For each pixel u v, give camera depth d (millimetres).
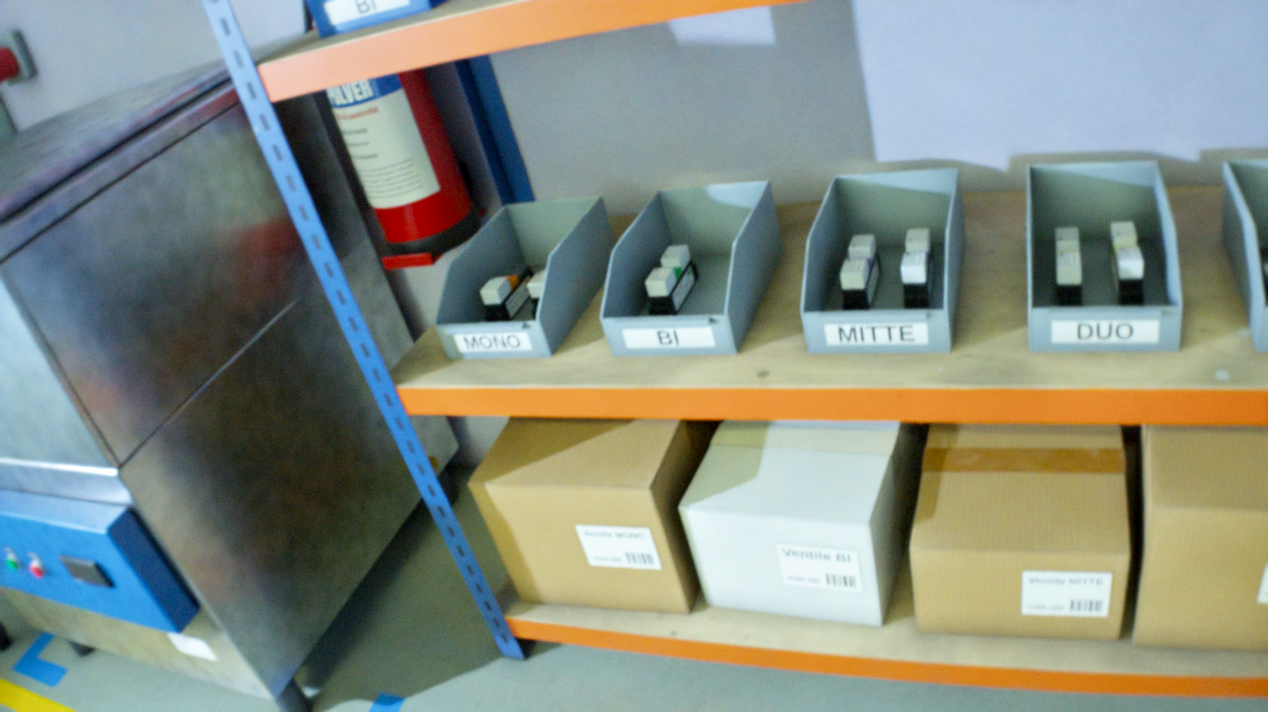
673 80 1286
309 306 1452
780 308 1098
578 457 1283
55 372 1048
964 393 893
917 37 1127
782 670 1320
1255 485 905
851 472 1190
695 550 1264
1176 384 805
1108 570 1016
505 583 1473
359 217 1554
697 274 1200
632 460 1247
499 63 1363
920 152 1219
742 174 1337
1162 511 933
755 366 1013
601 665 1417
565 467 1272
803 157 1287
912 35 1128
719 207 1203
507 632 1429
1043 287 987
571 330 1184
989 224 1135
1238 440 965
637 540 1256
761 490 1208
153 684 1621
